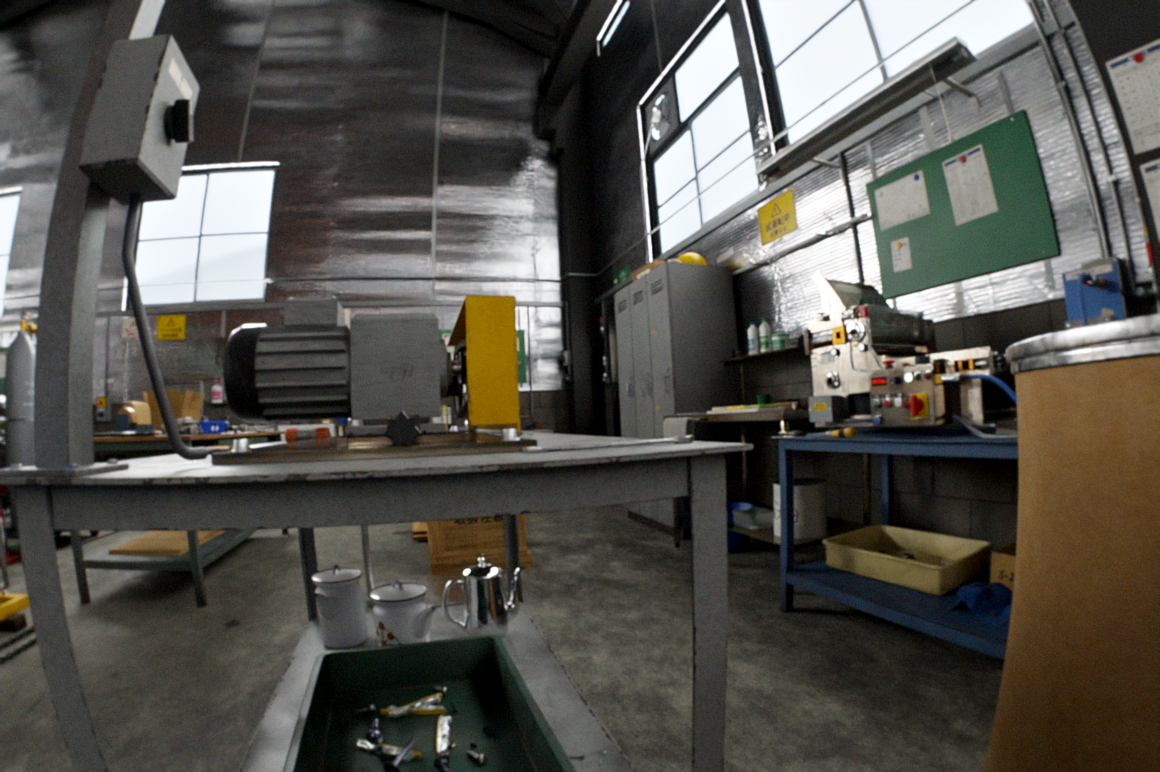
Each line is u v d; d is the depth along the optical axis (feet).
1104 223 4.090
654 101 15.370
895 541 6.542
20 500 0.937
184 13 15.471
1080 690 1.172
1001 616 3.844
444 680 3.309
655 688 4.688
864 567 5.742
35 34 12.658
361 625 4.018
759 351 10.130
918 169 6.578
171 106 1.170
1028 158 4.859
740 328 11.539
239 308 16.475
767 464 10.739
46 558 0.956
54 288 1.026
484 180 19.872
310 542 4.630
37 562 0.943
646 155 16.317
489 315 2.198
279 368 1.876
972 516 6.092
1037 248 4.960
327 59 17.790
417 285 18.836
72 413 1.059
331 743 2.439
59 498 0.998
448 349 19.063
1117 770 0.938
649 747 3.690
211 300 16.345
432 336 2.106
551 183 20.814
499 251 19.952
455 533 8.902
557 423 20.379
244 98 16.611
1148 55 2.525
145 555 6.470
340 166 17.962
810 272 9.232
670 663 5.215
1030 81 4.598
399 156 18.756
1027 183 4.945
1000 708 1.710
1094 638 1.162
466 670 3.374
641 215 16.279
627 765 2.398
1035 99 4.602
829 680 4.400
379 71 18.536
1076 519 1.320
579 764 2.427
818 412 6.158
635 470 1.569
